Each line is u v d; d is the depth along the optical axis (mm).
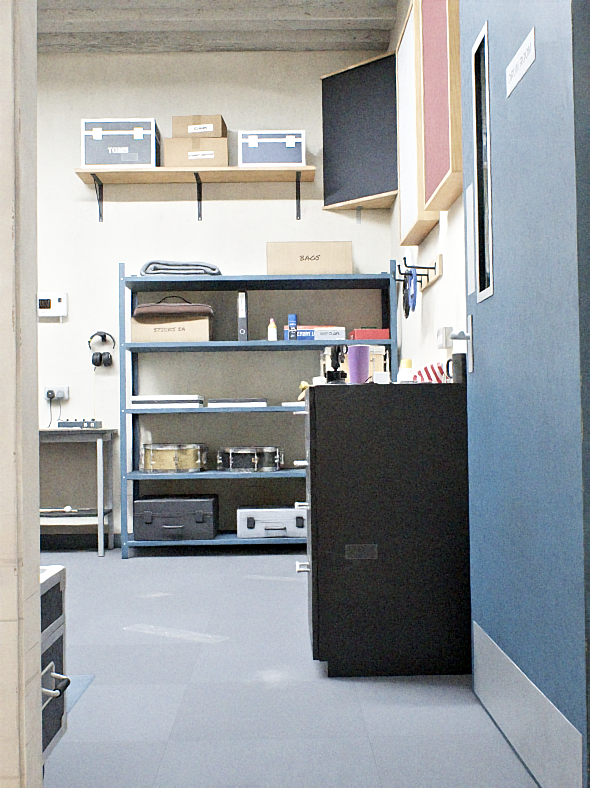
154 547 5776
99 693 2720
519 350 2086
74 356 5820
